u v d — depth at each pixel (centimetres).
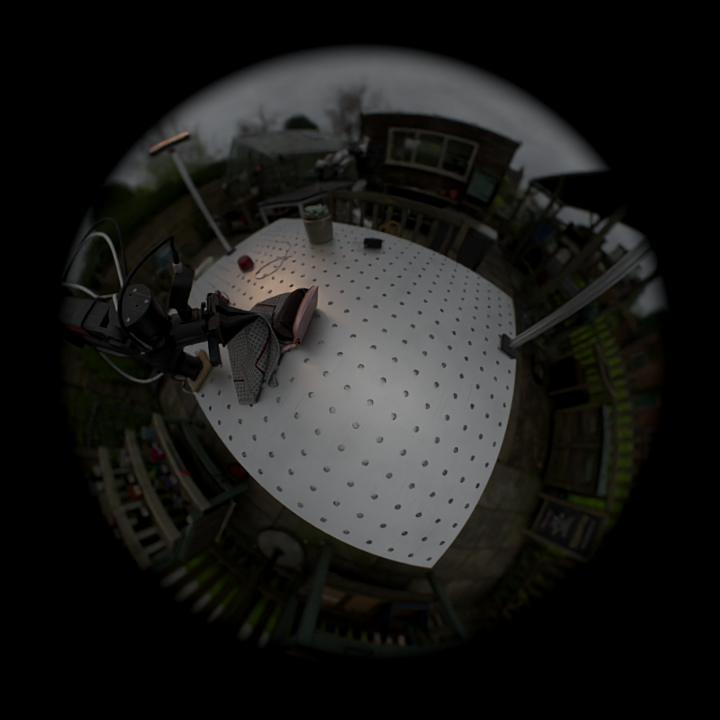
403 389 26.9
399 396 26.4
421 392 26.7
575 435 50.3
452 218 62.8
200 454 59.2
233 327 20.4
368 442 23.3
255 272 41.1
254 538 53.1
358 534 16.1
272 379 26.9
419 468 21.3
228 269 44.0
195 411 92.4
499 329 33.2
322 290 36.2
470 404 25.5
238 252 49.6
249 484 74.6
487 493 71.1
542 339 132.3
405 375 27.9
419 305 34.8
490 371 28.3
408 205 69.3
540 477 65.6
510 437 88.7
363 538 15.7
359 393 26.6
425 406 26.8
